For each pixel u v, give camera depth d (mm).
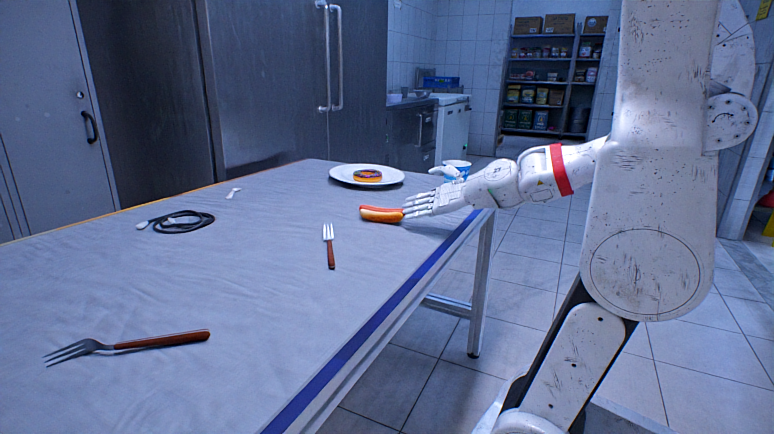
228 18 1401
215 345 582
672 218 514
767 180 3834
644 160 511
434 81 5510
